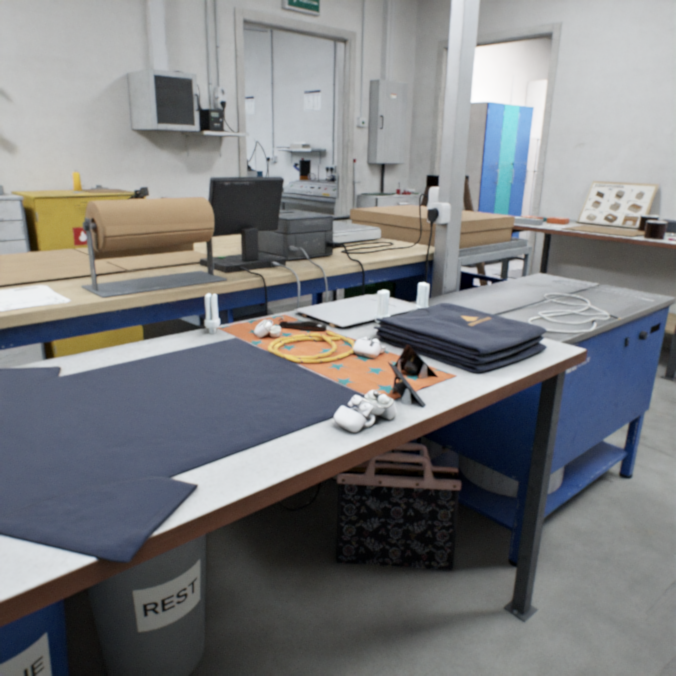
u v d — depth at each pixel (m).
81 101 3.438
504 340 1.316
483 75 6.757
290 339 1.408
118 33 3.483
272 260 1.812
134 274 1.672
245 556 1.862
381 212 2.622
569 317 1.853
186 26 3.743
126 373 1.193
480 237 2.467
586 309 1.955
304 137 6.476
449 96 1.963
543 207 4.512
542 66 7.500
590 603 1.698
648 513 2.135
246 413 1.024
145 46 3.604
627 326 1.930
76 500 0.761
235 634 1.562
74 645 1.516
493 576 1.798
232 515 0.780
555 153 4.358
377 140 4.933
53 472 0.826
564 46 4.158
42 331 1.337
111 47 3.476
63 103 3.377
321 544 1.927
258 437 0.939
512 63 7.067
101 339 3.390
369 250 2.172
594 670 1.476
